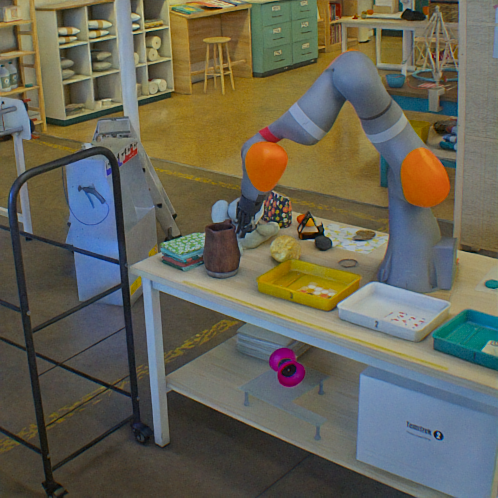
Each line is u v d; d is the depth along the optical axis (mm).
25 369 3848
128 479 2991
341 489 2825
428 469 2366
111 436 3275
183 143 7632
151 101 9441
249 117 8433
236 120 8347
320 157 6887
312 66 10984
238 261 2838
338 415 2816
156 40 9359
